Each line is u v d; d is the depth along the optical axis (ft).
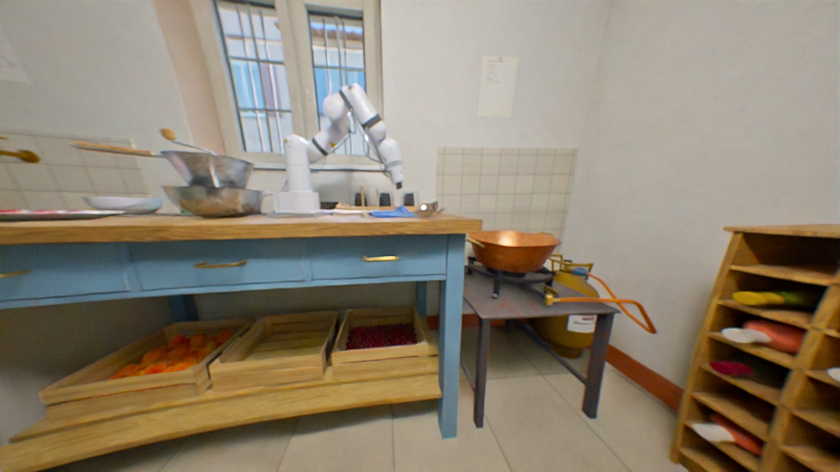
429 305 4.200
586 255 3.769
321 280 1.847
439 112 3.474
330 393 2.299
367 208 2.570
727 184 2.361
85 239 1.454
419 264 1.918
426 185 3.697
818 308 1.697
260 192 2.278
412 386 2.372
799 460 1.707
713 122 2.452
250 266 1.748
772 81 2.180
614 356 3.385
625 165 3.181
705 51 2.537
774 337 1.747
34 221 1.700
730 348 2.036
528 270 2.554
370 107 2.128
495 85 3.476
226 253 1.705
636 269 3.079
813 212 2.006
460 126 3.558
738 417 1.917
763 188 2.189
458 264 1.945
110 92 2.979
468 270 3.414
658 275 2.862
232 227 1.533
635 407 2.800
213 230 1.523
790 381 1.683
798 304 1.697
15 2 2.773
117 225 1.460
